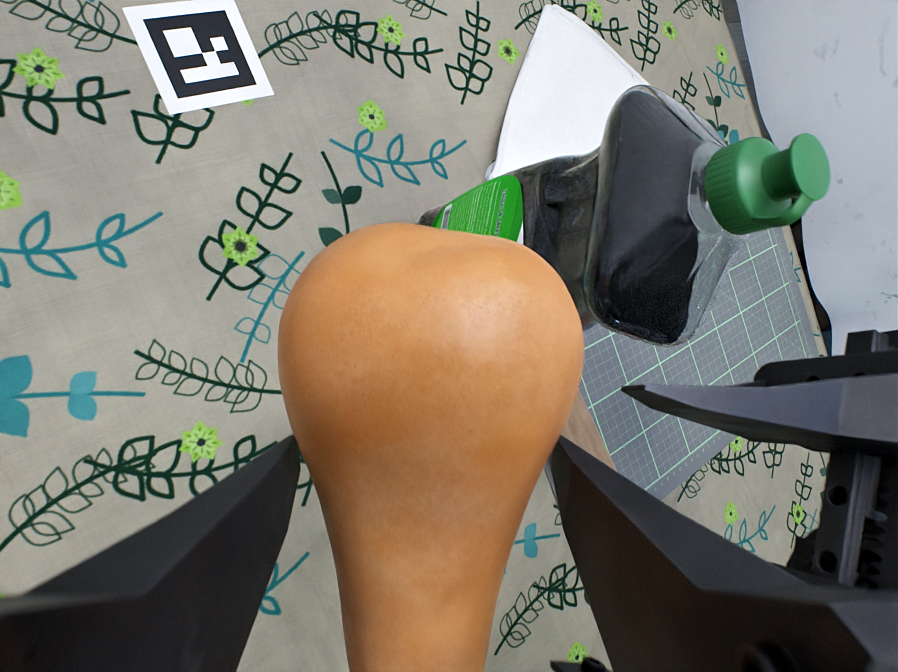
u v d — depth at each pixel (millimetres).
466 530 97
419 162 402
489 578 105
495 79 443
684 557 76
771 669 53
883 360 148
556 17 477
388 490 92
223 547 86
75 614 55
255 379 333
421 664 103
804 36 573
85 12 304
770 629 56
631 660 87
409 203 395
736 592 64
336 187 369
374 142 385
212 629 84
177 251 318
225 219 332
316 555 342
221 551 85
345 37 381
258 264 340
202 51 333
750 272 589
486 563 103
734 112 605
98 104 303
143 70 316
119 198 305
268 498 102
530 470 100
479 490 94
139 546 77
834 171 604
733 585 70
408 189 395
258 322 337
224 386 324
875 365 149
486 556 102
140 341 305
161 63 321
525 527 421
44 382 281
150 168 314
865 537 159
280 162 351
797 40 580
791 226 1819
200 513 86
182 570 74
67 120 295
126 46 313
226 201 333
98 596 64
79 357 290
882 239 578
